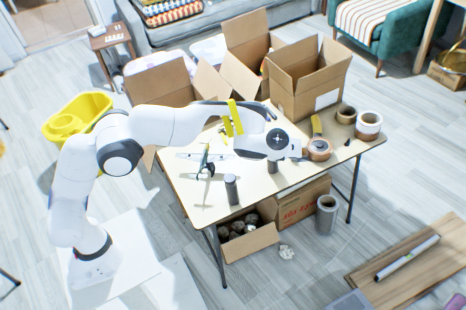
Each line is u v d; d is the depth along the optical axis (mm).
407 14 2552
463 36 2750
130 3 3444
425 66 3030
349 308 1632
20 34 3964
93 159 969
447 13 2734
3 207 2514
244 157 1103
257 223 2182
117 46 3853
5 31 3675
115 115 992
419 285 1809
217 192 1464
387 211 2148
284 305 1851
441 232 1985
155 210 2347
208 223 1369
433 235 1979
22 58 3913
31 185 2625
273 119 1722
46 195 2544
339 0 3025
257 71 2245
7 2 5037
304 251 2036
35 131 3040
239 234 2150
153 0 2925
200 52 2324
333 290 1873
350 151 1531
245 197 1431
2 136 3047
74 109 2573
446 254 1899
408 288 1805
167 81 2016
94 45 2985
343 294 1854
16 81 3612
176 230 2225
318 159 1492
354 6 2906
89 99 2625
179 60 1983
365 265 1926
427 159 2373
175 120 950
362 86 2948
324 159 1494
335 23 3081
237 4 3282
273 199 1871
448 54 2865
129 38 2999
